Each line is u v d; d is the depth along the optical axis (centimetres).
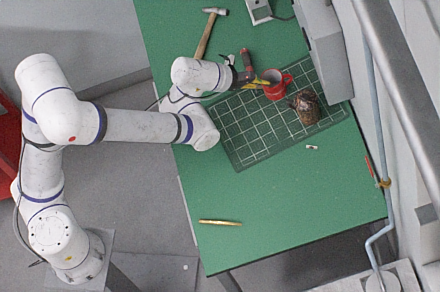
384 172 247.9
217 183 322.3
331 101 300.8
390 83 101.6
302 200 312.9
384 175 249.8
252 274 389.8
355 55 254.0
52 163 296.3
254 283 387.9
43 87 266.2
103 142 432.5
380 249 337.9
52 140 264.7
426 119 98.1
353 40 245.8
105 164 427.2
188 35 351.1
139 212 413.2
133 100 438.8
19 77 271.9
